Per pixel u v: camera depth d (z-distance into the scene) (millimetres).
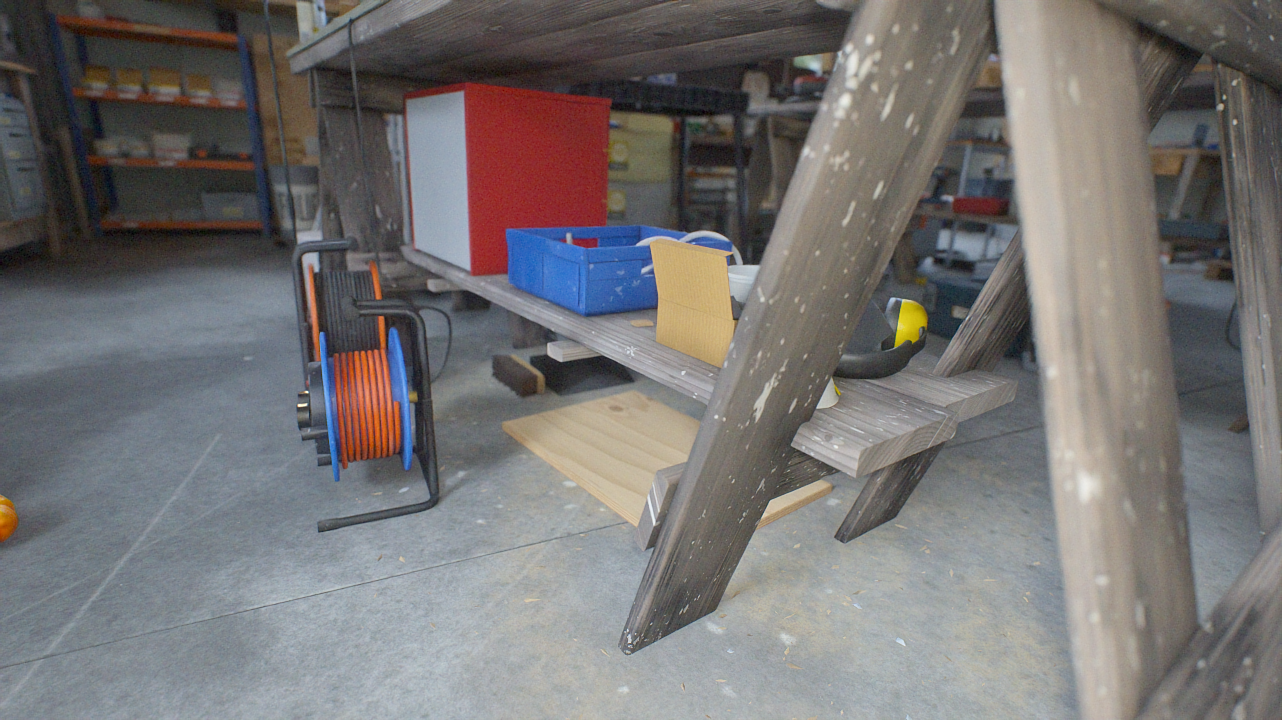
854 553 1000
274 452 1237
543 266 1154
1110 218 365
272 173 3868
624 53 1213
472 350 1936
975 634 836
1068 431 340
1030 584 945
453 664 746
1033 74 329
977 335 816
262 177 3971
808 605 876
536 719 678
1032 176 336
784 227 477
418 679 722
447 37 1135
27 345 1788
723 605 867
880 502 1004
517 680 727
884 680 753
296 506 1056
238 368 1686
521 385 1555
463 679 725
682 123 3473
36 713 659
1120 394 361
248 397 1498
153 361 1709
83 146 3554
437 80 1828
